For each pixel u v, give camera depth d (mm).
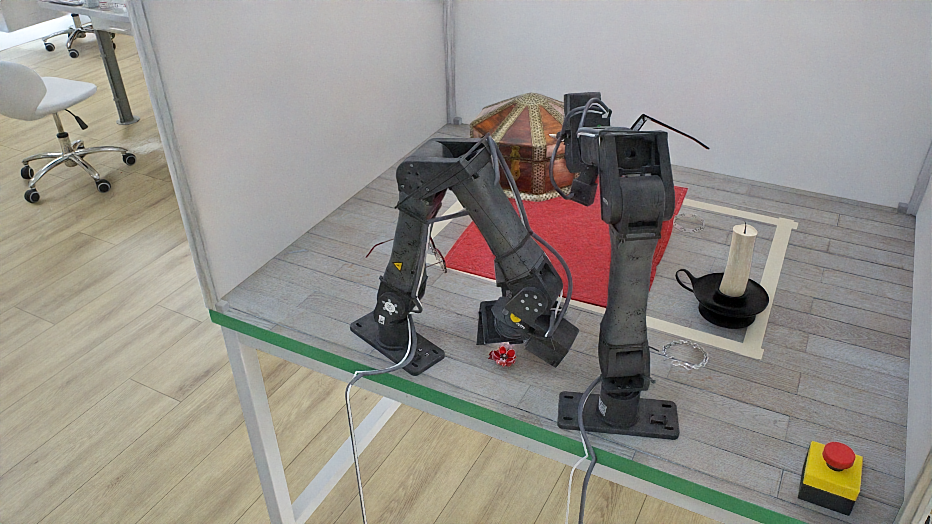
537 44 1932
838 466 1020
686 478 1097
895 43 1560
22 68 3271
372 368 1308
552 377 1279
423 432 2384
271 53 1438
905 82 1588
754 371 1283
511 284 1137
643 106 1885
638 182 997
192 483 2231
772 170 1816
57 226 3478
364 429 2102
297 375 2613
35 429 2422
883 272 1517
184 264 3199
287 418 2444
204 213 1383
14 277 3139
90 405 2508
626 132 1004
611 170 995
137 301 2986
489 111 1831
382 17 1741
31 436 2397
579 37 1870
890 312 1410
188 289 3048
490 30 1974
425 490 2196
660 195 991
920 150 1642
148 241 3356
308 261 1585
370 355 1333
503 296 1267
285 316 1430
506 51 1983
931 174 1636
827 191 1780
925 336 1222
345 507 2151
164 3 1189
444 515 2123
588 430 1174
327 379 2594
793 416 1195
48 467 2291
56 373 2642
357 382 1367
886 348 1326
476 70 2054
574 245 1611
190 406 2497
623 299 1070
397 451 2321
